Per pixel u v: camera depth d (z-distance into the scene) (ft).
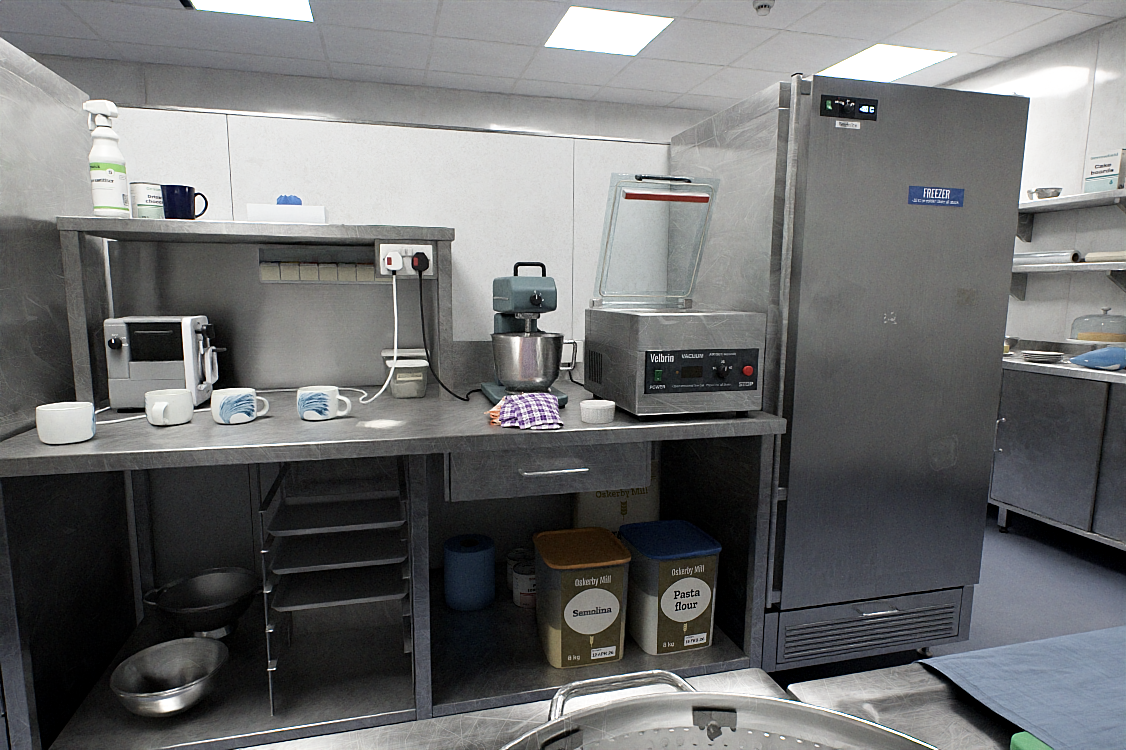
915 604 6.768
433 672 5.745
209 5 10.720
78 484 5.925
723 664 5.946
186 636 6.264
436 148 7.348
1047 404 10.183
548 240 7.822
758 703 1.107
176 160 6.714
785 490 6.138
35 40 12.288
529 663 5.895
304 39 12.131
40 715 5.170
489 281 7.710
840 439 6.192
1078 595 8.891
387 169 7.247
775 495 6.094
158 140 6.649
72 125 6.025
